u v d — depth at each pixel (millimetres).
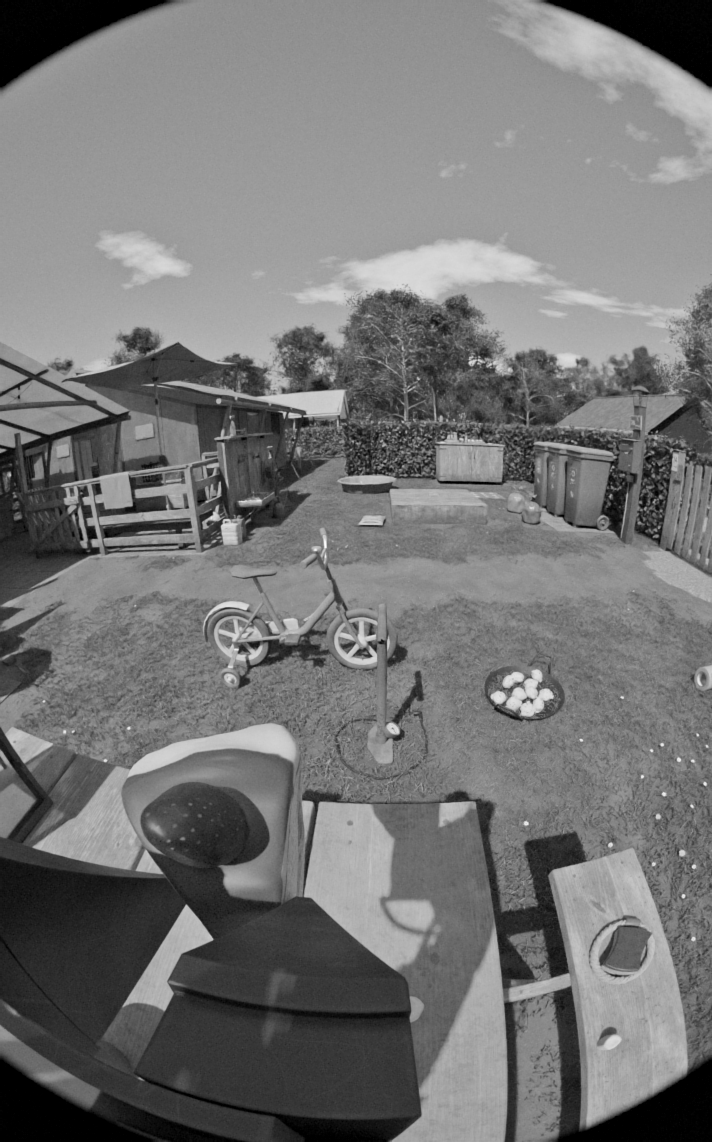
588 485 3995
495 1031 120
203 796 73
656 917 300
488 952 203
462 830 345
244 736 126
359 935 237
